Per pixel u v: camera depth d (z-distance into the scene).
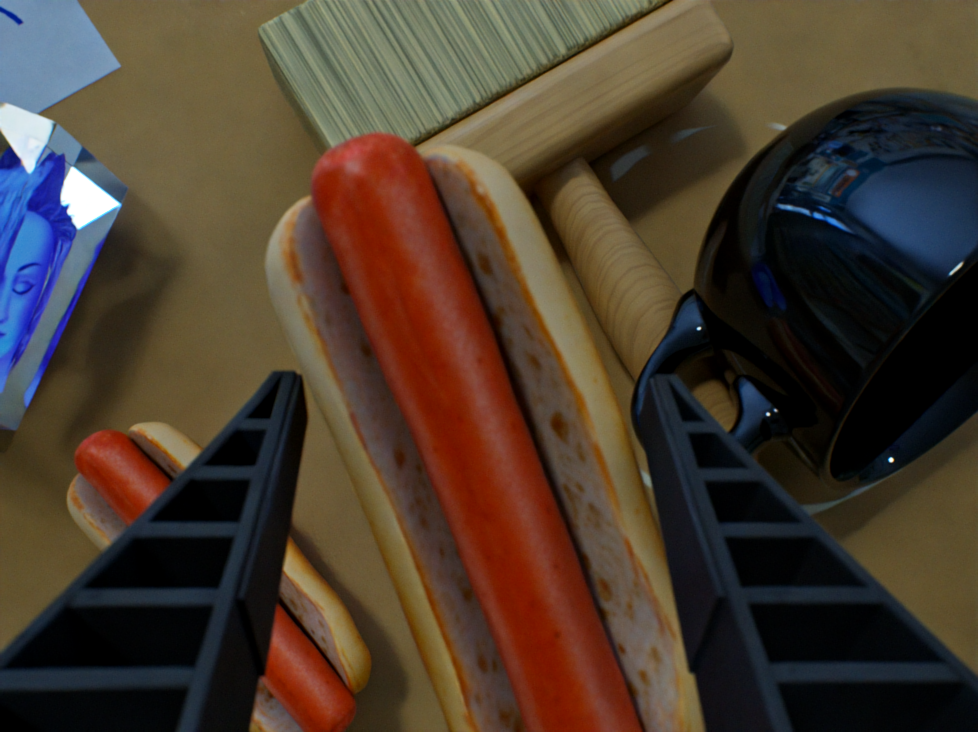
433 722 0.300
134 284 0.313
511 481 0.131
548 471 0.150
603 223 0.293
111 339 0.310
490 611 0.136
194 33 0.328
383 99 0.276
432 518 0.144
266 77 0.327
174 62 0.326
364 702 0.300
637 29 0.286
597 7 0.287
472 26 0.281
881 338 0.210
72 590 0.103
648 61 0.285
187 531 0.112
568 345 0.132
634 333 0.292
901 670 0.098
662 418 0.137
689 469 0.125
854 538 0.320
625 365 0.306
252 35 0.329
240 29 0.329
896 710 0.102
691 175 0.334
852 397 0.219
